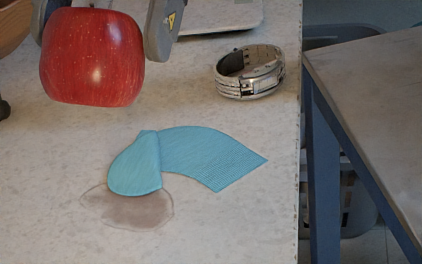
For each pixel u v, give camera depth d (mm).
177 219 814
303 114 1917
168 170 866
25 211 851
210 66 1005
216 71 943
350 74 1040
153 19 577
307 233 1843
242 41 1038
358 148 945
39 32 600
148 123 936
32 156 917
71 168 893
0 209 858
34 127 957
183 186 849
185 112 942
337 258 1306
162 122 934
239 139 894
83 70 563
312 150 1162
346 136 988
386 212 906
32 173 895
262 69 927
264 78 926
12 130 958
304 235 1849
